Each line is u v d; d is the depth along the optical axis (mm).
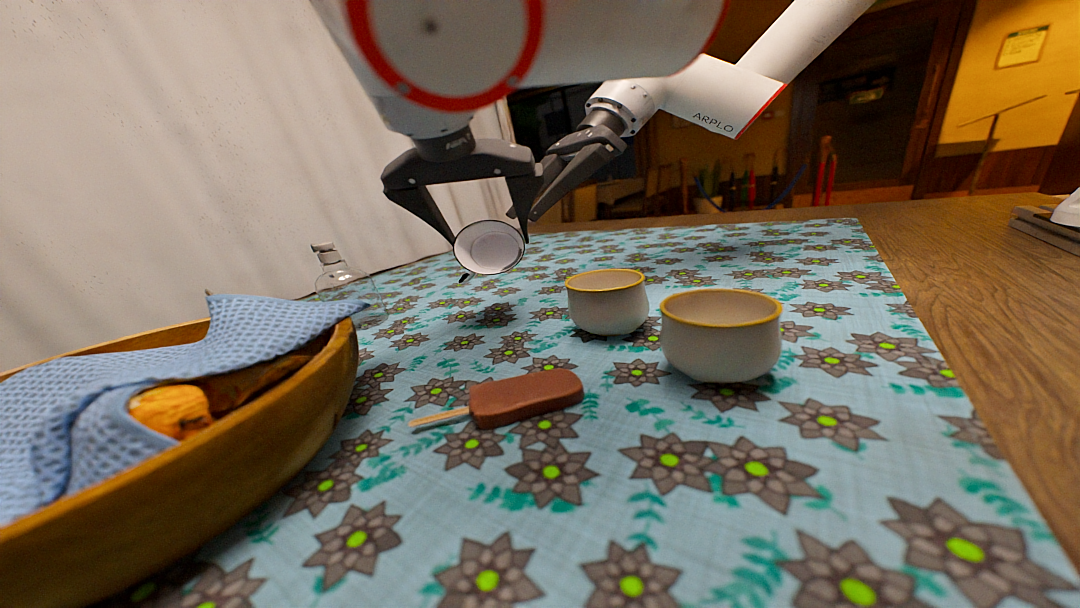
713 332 259
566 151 479
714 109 430
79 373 305
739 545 177
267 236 785
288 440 226
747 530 184
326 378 252
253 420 201
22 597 151
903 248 561
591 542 190
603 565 178
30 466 237
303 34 808
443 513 220
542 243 1063
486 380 363
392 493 241
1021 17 2913
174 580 204
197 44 673
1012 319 332
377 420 324
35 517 146
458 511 220
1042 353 281
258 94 753
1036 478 189
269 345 287
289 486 261
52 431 205
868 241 619
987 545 162
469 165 330
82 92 569
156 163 643
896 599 148
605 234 1054
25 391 292
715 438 246
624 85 427
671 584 165
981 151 3381
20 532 140
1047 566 151
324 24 224
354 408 349
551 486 227
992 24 2995
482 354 420
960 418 232
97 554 162
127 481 160
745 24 3702
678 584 165
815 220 830
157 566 199
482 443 275
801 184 4125
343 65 883
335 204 914
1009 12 2928
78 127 573
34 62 535
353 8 129
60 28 549
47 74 545
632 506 206
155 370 269
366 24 135
